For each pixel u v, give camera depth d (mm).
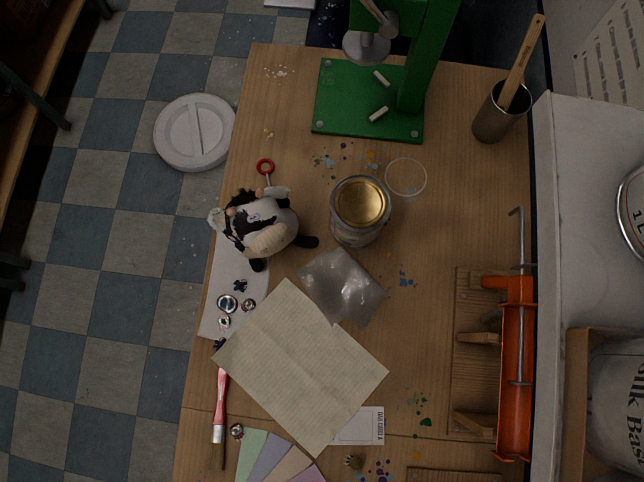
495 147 848
